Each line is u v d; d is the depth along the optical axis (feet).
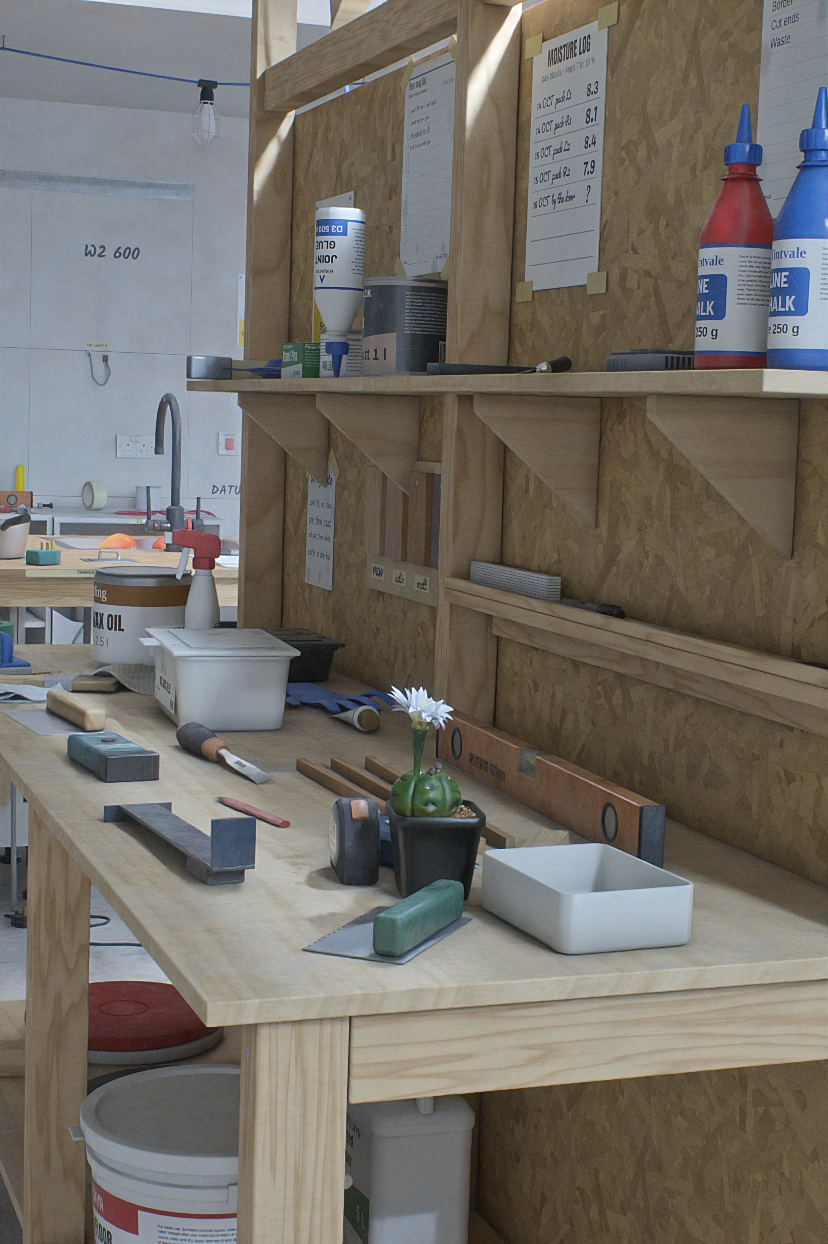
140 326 23.922
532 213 7.881
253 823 5.562
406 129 9.280
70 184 23.432
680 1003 4.962
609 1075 4.915
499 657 8.244
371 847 5.658
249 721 8.276
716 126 6.464
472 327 8.052
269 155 11.001
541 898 5.075
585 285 7.426
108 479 23.994
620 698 7.159
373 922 4.902
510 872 5.244
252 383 9.662
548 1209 7.791
